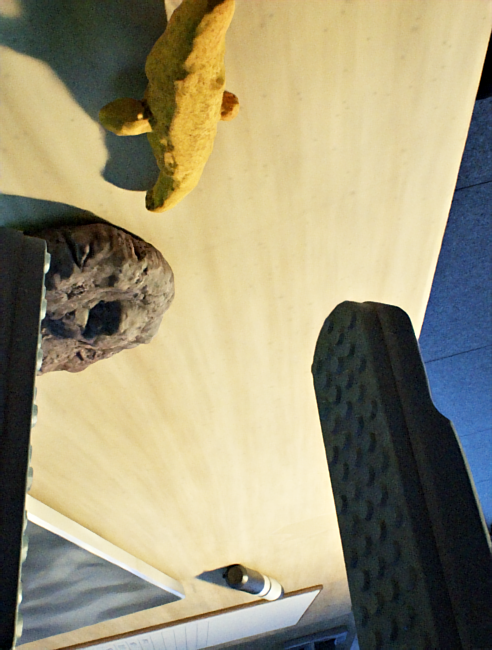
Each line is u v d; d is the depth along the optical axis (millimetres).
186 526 460
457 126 198
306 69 169
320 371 137
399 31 165
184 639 828
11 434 92
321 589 766
